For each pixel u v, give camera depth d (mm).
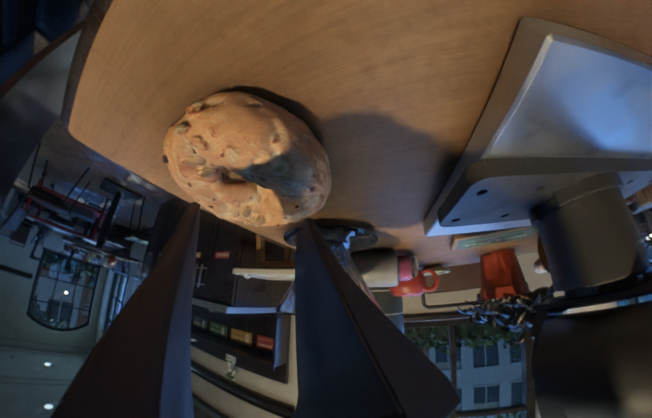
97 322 2830
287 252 872
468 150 93
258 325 1280
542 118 55
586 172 65
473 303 414
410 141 97
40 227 1104
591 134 54
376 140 98
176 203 1561
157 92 66
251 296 979
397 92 72
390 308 476
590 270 60
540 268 378
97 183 1474
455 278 825
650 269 400
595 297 58
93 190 1618
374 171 123
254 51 57
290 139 70
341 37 54
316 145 84
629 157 58
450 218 121
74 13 255
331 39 55
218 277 963
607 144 56
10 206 1415
